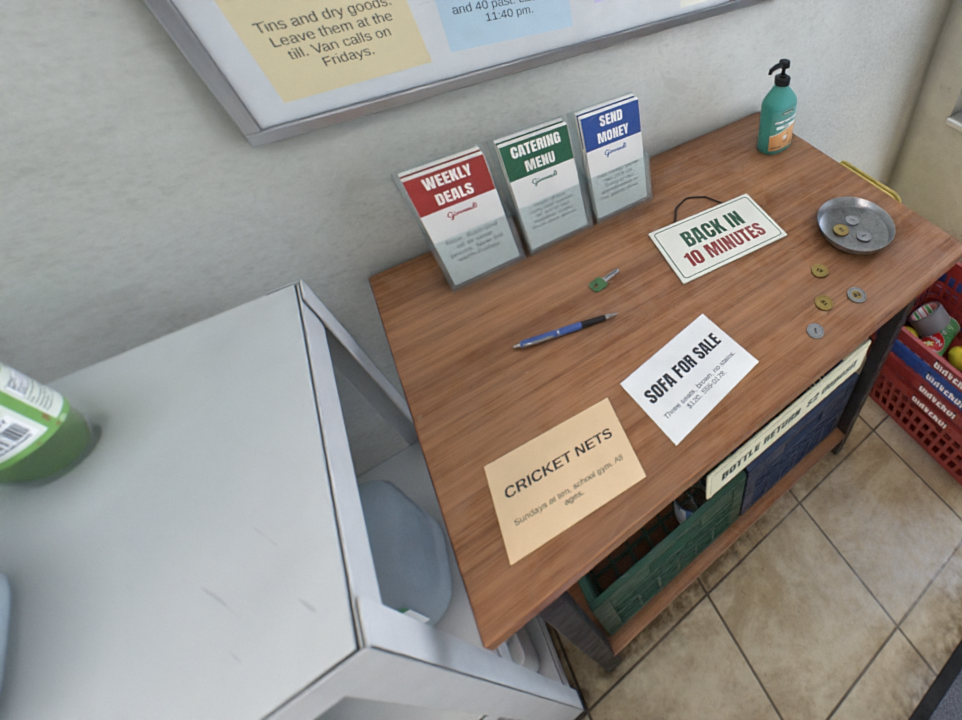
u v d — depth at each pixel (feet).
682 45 2.865
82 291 1.765
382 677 1.211
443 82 2.093
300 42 1.736
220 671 1.063
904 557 3.884
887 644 3.497
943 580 3.778
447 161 2.038
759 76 3.443
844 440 4.291
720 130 3.421
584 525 1.640
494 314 2.256
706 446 1.837
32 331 1.739
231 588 1.169
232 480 1.342
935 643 3.505
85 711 1.015
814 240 2.644
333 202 2.134
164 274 1.892
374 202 2.244
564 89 2.539
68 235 1.662
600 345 2.146
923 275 2.476
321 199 2.097
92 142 1.578
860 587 3.737
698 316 2.268
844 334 2.210
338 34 1.792
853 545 3.937
